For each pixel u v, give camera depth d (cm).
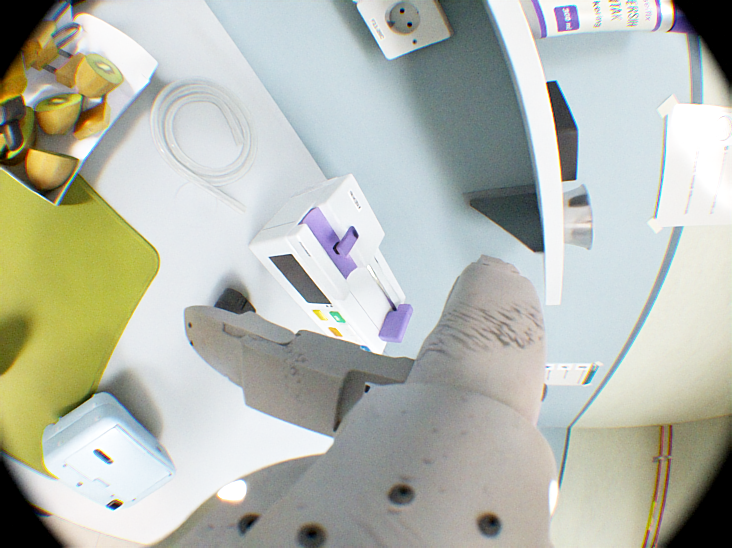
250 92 34.1
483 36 22.2
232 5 25.6
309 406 7.7
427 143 37.0
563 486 97.4
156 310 24.4
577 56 18.7
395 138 38.2
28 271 12.3
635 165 23.9
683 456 57.1
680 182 20.4
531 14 12.6
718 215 18.0
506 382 5.4
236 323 8.9
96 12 11.8
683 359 42.3
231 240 32.8
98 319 18.6
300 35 28.8
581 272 42.1
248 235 35.0
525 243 30.5
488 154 34.4
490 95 27.8
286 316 39.8
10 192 9.9
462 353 6.3
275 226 33.9
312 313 41.6
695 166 17.2
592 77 19.5
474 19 21.0
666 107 15.6
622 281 38.5
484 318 7.1
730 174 13.0
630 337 47.6
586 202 24.0
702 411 55.0
